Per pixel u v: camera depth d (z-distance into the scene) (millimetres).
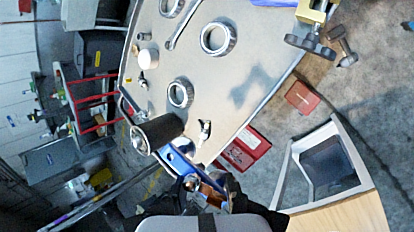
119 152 3274
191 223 91
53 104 1933
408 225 462
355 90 682
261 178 1279
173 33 327
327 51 144
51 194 3031
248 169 1336
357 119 710
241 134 1269
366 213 226
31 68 1306
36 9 950
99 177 4460
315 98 816
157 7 341
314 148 741
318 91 837
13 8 730
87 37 1379
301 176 1046
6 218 1524
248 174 1351
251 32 241
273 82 247
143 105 493
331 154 635
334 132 681
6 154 1434
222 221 91
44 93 1681
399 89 491
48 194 2835
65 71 1629
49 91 1746
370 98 628
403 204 510
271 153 1162
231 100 305
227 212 1660
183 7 299
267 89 257
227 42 251
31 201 2345
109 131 3281
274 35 220
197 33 302
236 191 131
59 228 692
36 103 1634
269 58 238
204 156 395
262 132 1162
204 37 281
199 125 358
